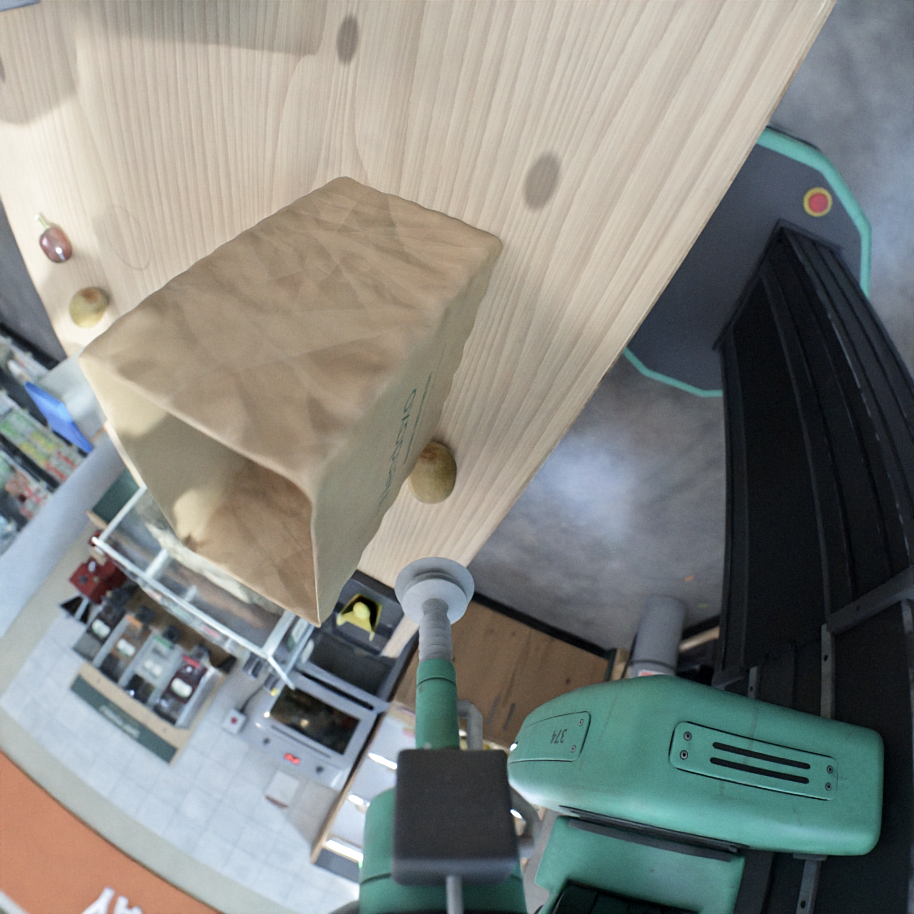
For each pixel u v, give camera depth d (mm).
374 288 197
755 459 524
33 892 1378
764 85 138
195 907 1659
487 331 303
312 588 297
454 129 211
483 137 210
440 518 505
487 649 2435
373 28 181
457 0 160
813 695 268
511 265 260
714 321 781
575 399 314
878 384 342
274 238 205
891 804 151
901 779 154
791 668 307
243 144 257
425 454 384
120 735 2129
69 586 2526
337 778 1925
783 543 395
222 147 264
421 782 106
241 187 285
